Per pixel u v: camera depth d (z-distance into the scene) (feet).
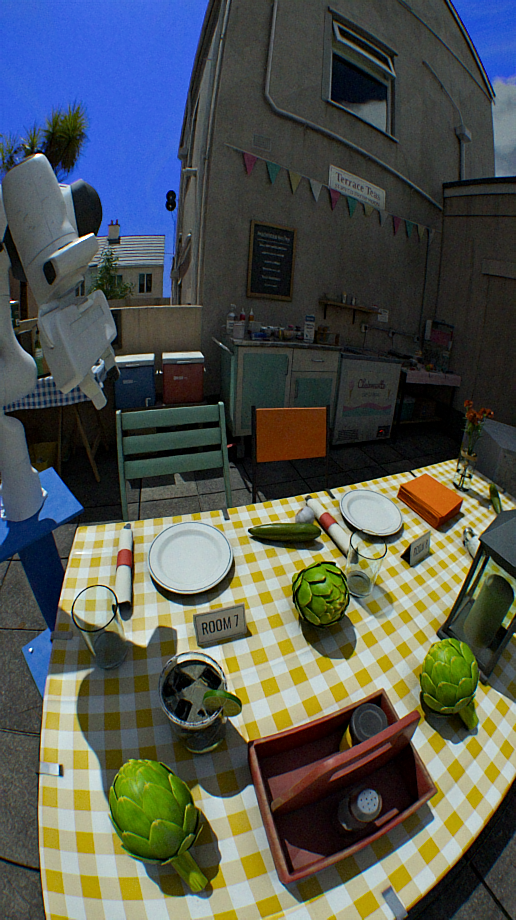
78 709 0.894
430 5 6.139
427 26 6.725
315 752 0.935
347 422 9.723
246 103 6.737
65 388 0.897
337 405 9.347
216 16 7.958
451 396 11.932
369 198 9.417
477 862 1.012
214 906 0.385
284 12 5.519
